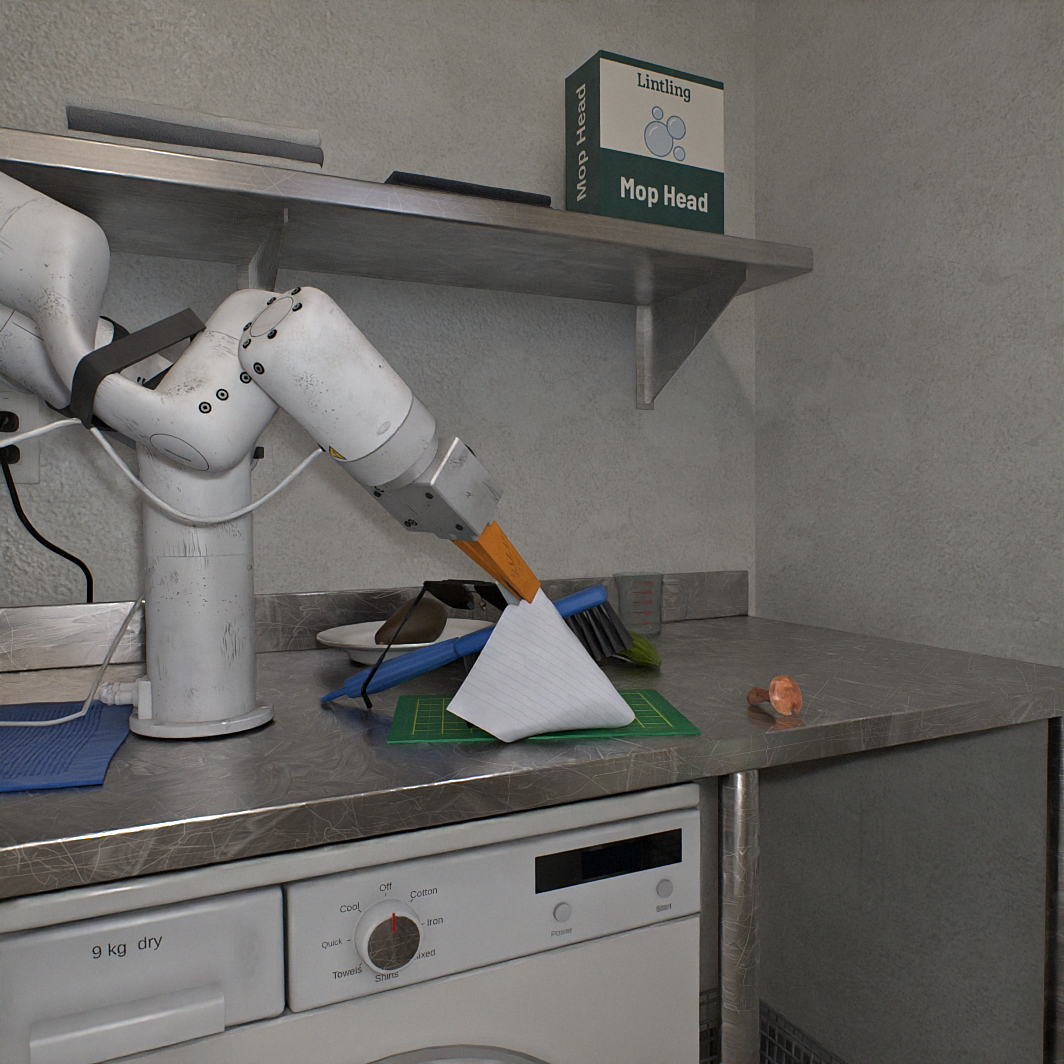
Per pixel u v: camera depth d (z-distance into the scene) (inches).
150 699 31.23
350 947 27.08
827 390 57.93
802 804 60.84
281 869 26.20
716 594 61.05
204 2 47.65
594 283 53.52
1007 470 46.53
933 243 50.32
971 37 47.80
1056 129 43.70
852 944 56.98
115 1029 23.35
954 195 49.01
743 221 63.48
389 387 24.18
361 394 23.49
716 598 61.06
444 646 34.91
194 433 23.49
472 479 26.47
